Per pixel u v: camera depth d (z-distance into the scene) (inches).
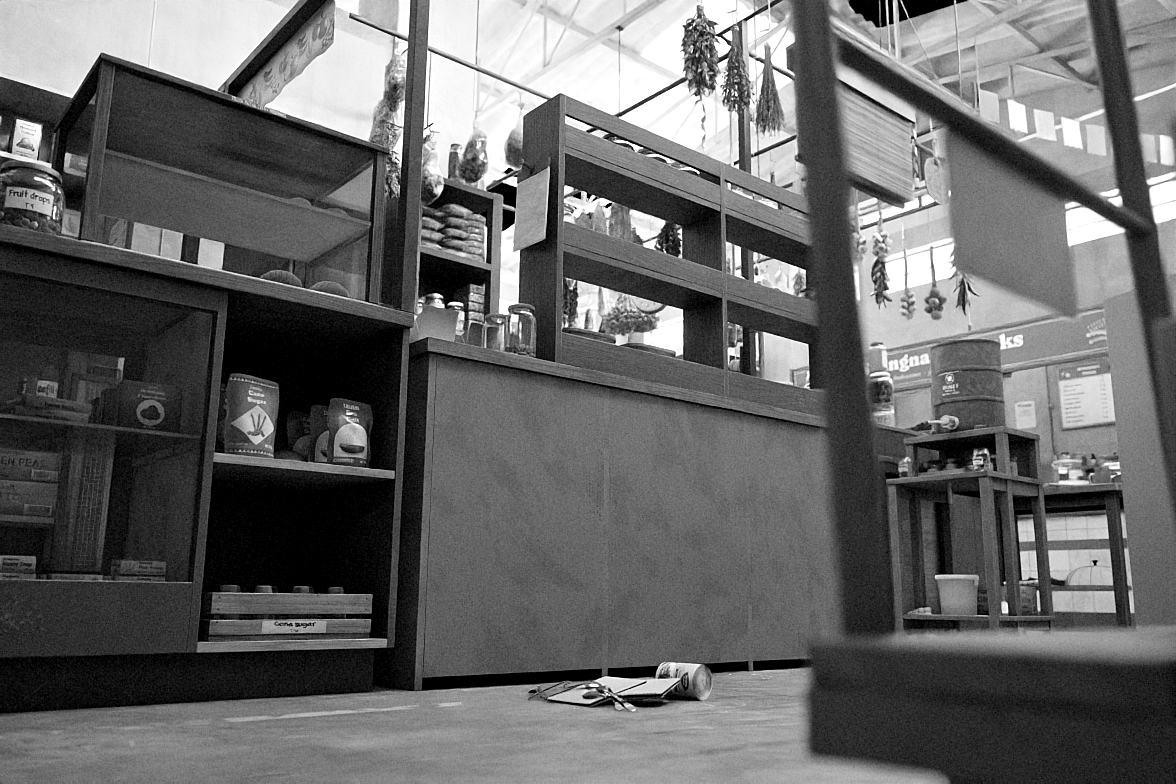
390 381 94.17
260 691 81.33
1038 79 388.73
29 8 155.03
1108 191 369.82
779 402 128.31
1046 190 29.73
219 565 100.04
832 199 20.97
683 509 114.24
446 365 95.85
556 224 107.79
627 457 109.70
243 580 101.39
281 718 68.37
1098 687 14.74
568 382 105.71
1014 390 387.50
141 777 46.16
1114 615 271.56
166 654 77.01
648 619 108.10
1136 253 33.95
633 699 78.56
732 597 117.42
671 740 60.11
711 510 117.31
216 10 175.48
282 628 82.70
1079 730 14.86
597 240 111.22
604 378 108.62
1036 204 29.11
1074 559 281.97
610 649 103.95
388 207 189.52
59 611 71.25
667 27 352.74
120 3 164.50
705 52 142.48
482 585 94.75
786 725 67.86
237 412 83.96
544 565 99.95
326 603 85.58
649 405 113.17
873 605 18.88
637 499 109.73
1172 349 24.48
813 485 130.95
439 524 92.66
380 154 97.69
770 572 122.61
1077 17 345.15
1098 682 14.75
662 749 56.52
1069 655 15.14
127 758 51.34
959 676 16.45
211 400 80.72
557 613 100.11
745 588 119.16
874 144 170.34
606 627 104.04
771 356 384.86
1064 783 14.92
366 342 99.49
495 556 96.23
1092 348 286.83
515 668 95.79
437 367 95.14
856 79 167.68
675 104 389.02
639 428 111.58
